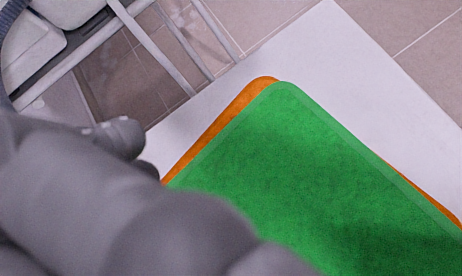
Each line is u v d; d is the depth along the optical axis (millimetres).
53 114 1112
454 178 266
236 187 316
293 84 325
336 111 310
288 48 342
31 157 52
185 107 362
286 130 316
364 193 280
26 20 287
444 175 269
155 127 367
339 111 309
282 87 328
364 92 307
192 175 334
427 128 282
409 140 284
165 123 364
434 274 249
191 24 1411
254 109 331
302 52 336
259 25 1308
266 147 317
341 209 283
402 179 274
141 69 1432
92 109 1378
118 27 326
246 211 308
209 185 325
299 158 305
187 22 1421
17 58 311
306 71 330
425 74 1068
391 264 261
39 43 311
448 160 271
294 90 323
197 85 1324
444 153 273
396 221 267
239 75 352
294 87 324
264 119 325
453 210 261
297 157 306
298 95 321
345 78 316
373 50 314
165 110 1340
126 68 1460
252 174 315
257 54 351
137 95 1403
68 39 347
